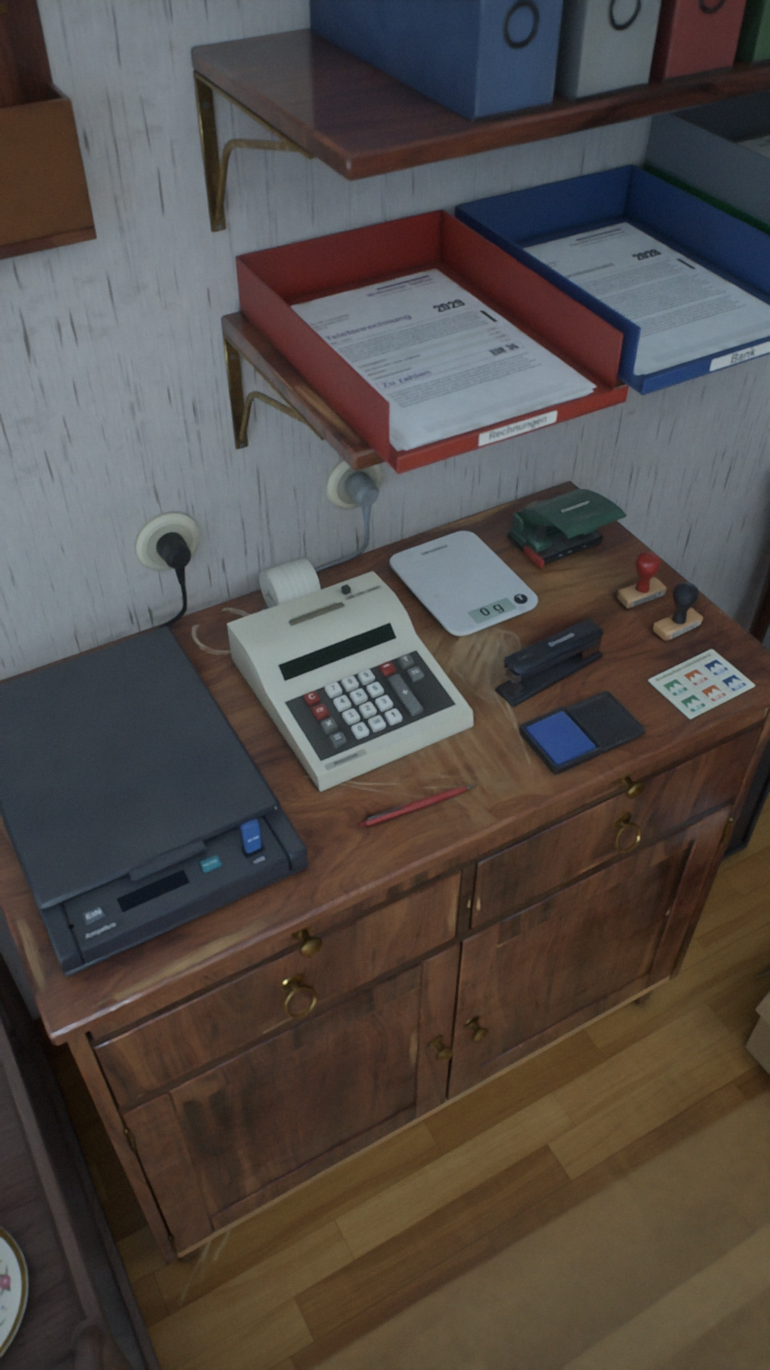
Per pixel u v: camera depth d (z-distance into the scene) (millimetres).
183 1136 1300
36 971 1044
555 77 893
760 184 1182
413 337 1126
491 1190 1690
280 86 911
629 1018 1892
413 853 1141
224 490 1329
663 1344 1543
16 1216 992
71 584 1304
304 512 1416
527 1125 1761
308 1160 1547
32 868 1069
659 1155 1728
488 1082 1707
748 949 1987
